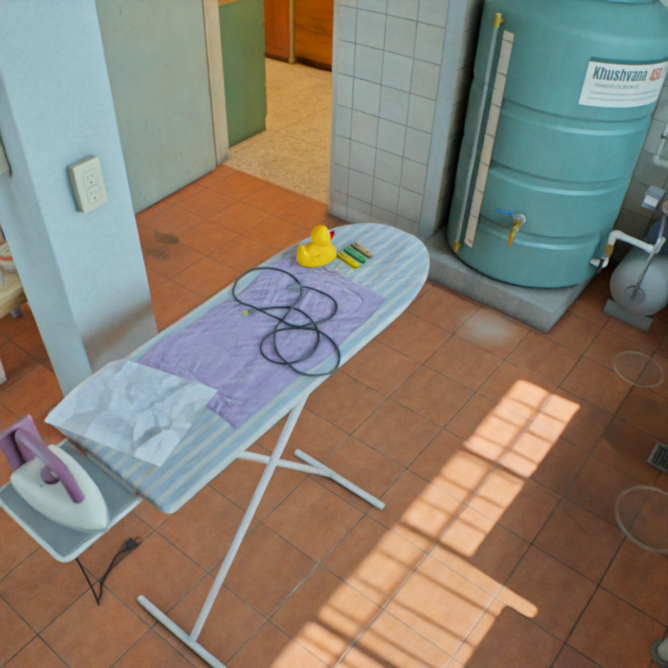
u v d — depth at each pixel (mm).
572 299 2831
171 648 1872
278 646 1874
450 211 2892
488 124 2354
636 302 2619
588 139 2186
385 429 2399
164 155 3336
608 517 2137
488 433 2382
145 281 1746
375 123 2820
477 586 1986
